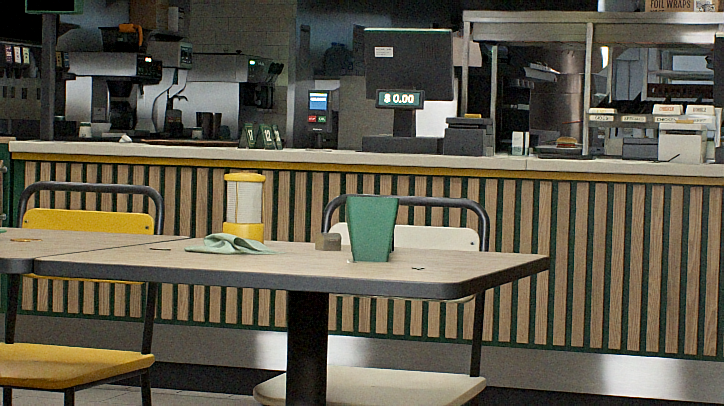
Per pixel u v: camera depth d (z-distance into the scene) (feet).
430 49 20.977
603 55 63.254
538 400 19.723
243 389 20.820
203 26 41.730
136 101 39.043
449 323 19.801
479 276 9.402
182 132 36.638
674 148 19.530
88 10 36.590
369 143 21.036
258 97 39.857
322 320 10.387
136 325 21.049
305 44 41.660
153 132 36.717
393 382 11.966
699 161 19.450
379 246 10.202
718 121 25.462
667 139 19.550
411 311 19.935
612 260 19.210
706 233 18.947
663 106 25.531
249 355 20.611
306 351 10.356
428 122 26.514
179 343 20.883
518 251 19.591
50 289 21.403
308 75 41.991
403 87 21.026
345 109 26.915
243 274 9.253
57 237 11.534
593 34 26.224
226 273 9.283
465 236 12.322
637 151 20.875
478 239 12.286
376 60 21.226
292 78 41.069
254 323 20.594
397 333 19.994
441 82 21.049
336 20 43.870
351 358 20.222
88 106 34.707
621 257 19.179
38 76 31.254
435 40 20.926
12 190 21.595
